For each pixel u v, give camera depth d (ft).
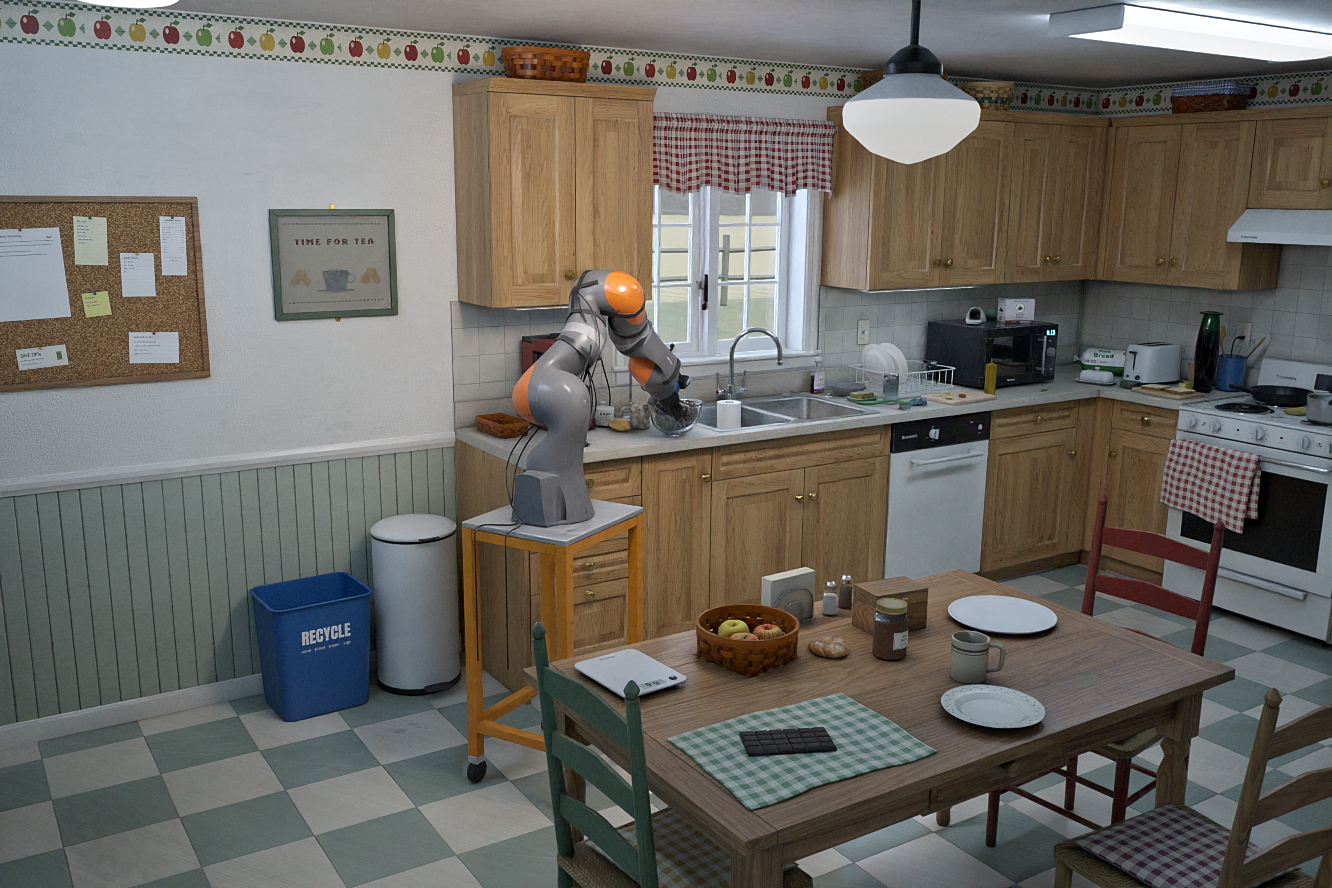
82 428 12.481
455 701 13.882
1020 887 10.255
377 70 13.455
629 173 14.279
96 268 12.241
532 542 11.023
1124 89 19.679
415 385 14.410
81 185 12.053
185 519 13.234
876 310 18.233
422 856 10.645
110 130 12.102
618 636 14.354
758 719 7.864
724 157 15.942
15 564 12.376
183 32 12.299
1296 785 7.096
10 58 11.516
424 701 13.875
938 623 9.681
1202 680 8.591
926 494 16.752
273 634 13.031
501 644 14.245
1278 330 17.864
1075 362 19.982
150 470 12.892
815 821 6.661
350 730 13.114
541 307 14.052
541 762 12.419
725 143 15.910
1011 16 12.107
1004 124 17.541
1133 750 9.631
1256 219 16.711
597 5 11.645
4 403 12.042
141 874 10.324
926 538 16.921
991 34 13.471
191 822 11.178
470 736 11.878
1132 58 15.674
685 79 15.663
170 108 12.367
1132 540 10.785
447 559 13.933
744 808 6.740
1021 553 18.173
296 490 13.856
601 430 14.692
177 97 12.384
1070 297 20.643
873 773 7.162
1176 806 8.616
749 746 7.413
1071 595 17.771
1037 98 19.320
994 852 10.796
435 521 14.032
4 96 11.548
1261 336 18.101
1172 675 8.672
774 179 16.440
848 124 7.819
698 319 16.956
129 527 12.924
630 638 12.246
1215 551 10.161
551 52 13.617
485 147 13.342
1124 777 9.677
